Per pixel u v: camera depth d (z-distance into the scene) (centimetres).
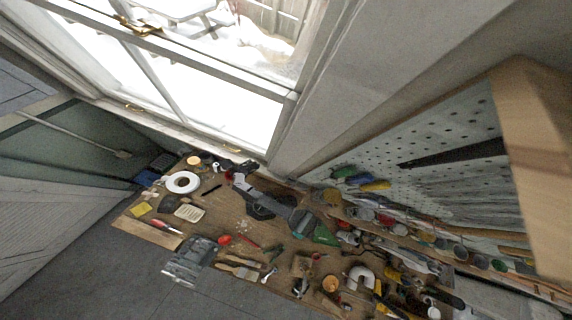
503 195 29.7
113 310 121.1
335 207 70.3
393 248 74.8
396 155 30.8
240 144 77.8
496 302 139.2
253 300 138.2
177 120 77.7
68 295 120.5
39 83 65.5
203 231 81.7
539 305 124.3
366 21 14.9
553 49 13.3
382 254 92.3
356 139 34.0
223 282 140.2
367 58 17.7
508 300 134.7
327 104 25.9
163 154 161.8
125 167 141.3
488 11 11.8
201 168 92.2
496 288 144.7
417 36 14.5
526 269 57.5
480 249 66.5
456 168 27.9
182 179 91.6
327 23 22.8
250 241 82.7
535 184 7.6
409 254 75.1
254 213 89.2
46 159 90.0
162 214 81.9
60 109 81.7
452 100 18.1
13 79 59.5
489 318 165.1
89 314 118.0
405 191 43.5
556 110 9.3
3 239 91.4
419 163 29.3
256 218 88.2
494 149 20.1
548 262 6.1
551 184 7.2
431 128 22.4
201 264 74.3
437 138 23.6
